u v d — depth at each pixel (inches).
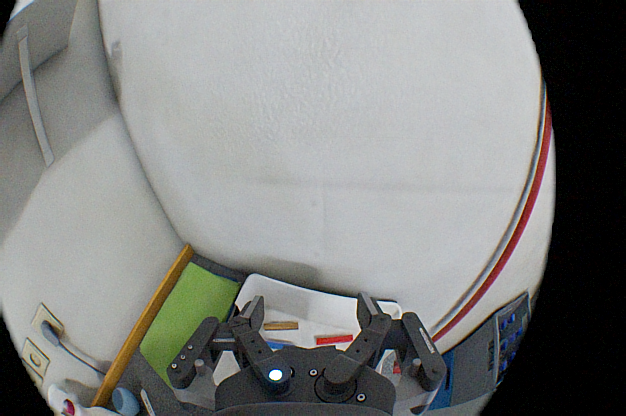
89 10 7.29
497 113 2.72
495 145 3.29
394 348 2.76
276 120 8.14
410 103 5.27
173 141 11.92
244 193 11.45
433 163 5.74
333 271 11.98
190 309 13.17
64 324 5.55
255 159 9.75
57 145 7.43
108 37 9.40
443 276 7.94
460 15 2.35
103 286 11.05
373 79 5.58
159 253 18.17
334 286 12.94
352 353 2.36
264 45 6.60
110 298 11.50
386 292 11.03
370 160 7.17
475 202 4.97
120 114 13.47
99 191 11.77
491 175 3.88
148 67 9.45
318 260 11.96
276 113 7.97
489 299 5.74
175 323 12.24
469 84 3.38
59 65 6.18
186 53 8.03
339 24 5.13
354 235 9.58
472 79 3.19
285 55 6.52
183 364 2.41
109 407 4.71
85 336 7.40
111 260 12.42
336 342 9.98
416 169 6.29
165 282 16.29
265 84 7.47
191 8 6.62
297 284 14.82
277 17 5.82
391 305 8.12
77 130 9.29
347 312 9.98
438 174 5.79
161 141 12.57
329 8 4.96
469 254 6.15
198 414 7.19
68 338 5.35
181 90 9.38
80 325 7.31
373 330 2.79
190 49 7.83
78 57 7.93
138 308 14.45
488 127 3.34
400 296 10.67
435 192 6.20
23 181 3.92
